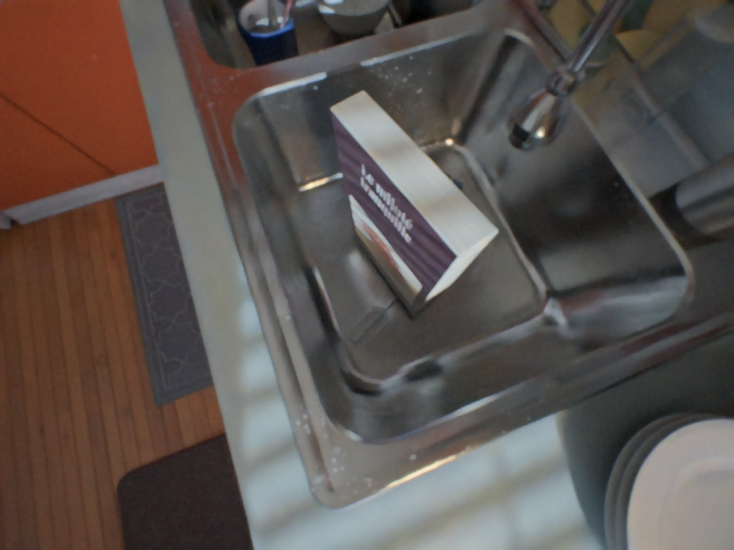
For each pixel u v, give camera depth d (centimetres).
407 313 40.4
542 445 21.2
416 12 47.5
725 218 22.0
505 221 43.7
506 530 19.8
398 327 39.9
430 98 37.9
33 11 63.0
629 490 18.3
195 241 24.7
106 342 103.3
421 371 37.3
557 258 37.7
